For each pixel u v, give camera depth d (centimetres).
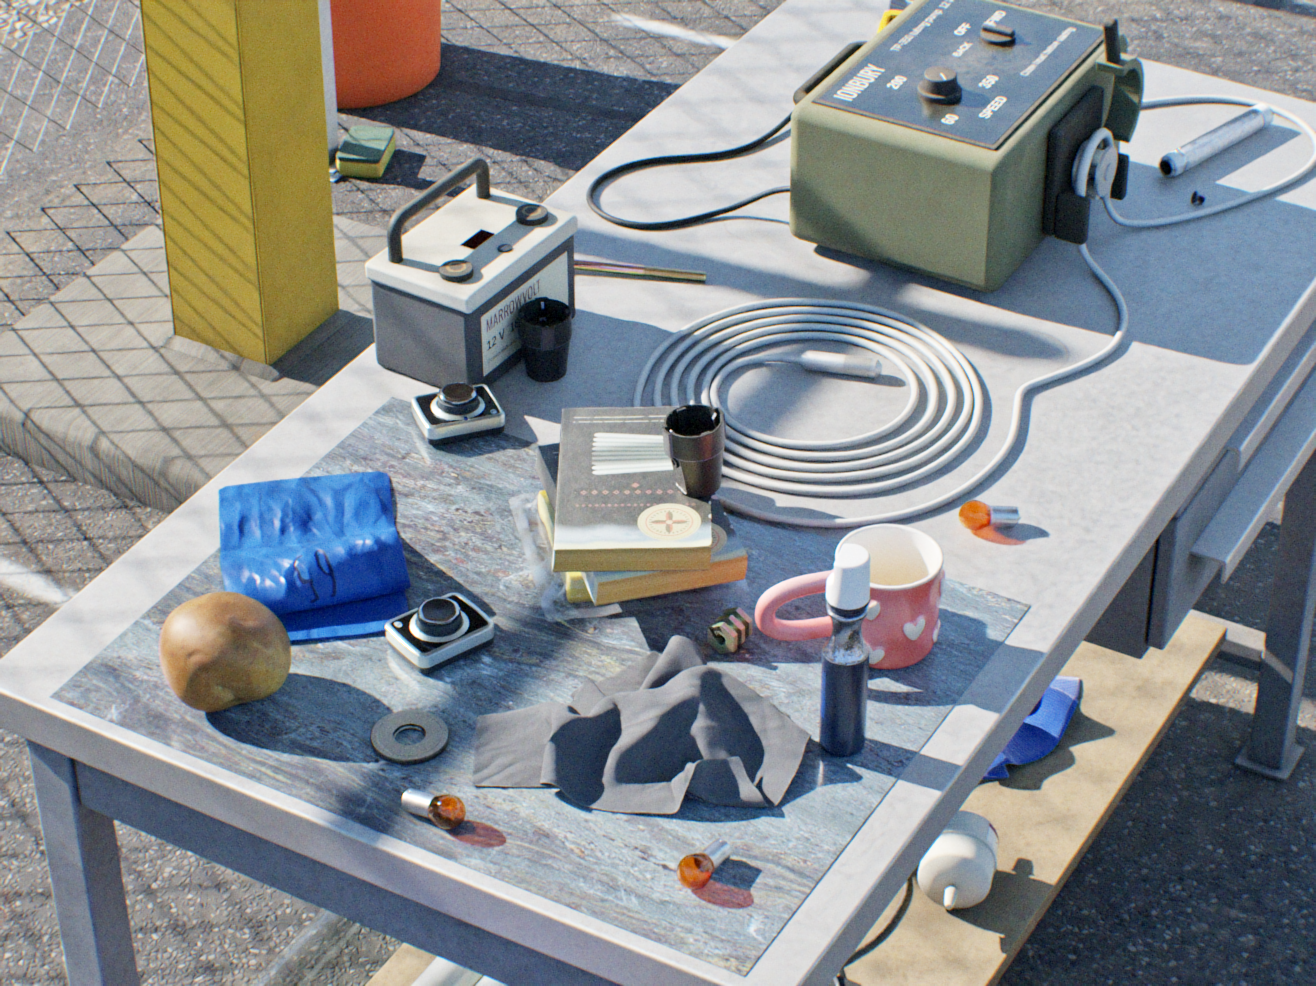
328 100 421.8
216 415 363.4
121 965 226.2
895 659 210.3
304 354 374.0
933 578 207.6
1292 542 302.2
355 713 208.0
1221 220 262.7
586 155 429.8
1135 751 295.6
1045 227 254.8
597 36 460.6
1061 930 299.4
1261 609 342.1
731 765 201.3
